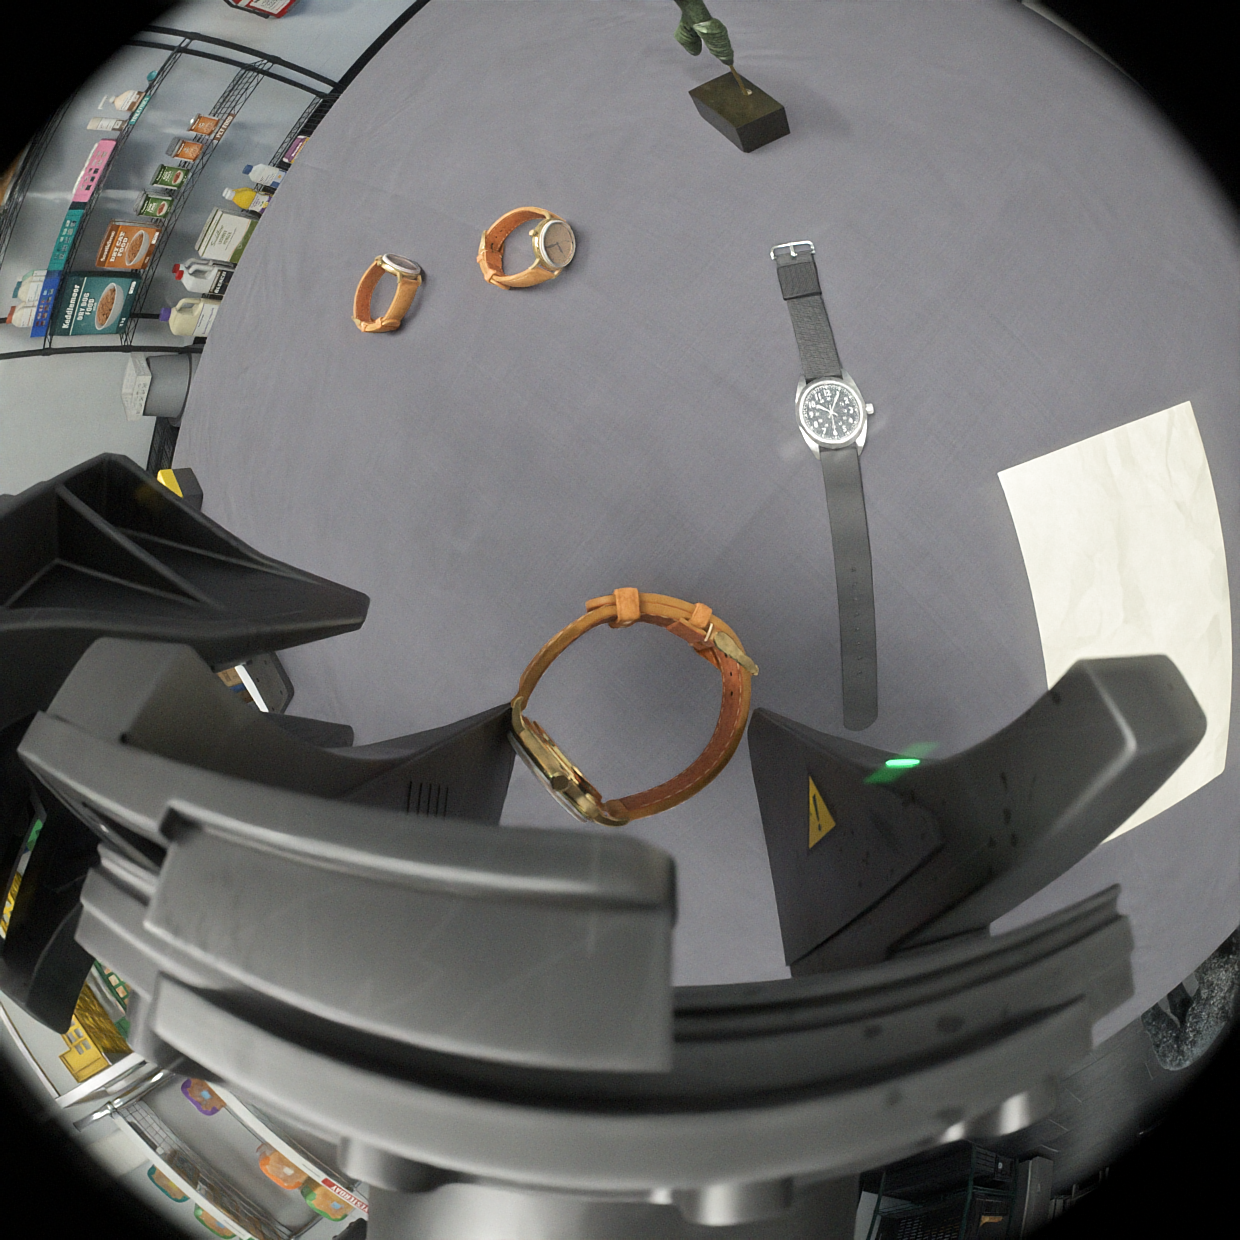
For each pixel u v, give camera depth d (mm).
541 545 323
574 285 276
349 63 963
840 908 72
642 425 281
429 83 270
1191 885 155
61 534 57
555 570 323
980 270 181
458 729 103
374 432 362
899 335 213
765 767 123
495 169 274
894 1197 1129
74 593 56
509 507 327
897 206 189
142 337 1346
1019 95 108
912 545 237
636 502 293
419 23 249
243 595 85
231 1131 561
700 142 220
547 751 120
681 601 139
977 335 194
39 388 962
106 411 1415
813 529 257
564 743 349
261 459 436
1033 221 152
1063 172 123
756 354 247
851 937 68
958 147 155
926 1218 720
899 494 234
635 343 271
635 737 326
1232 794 137
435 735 96
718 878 325
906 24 117
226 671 1415
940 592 235
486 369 312
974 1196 622
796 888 94
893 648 252
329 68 926
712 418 265
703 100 186
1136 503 169
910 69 140
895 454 230
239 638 75
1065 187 128
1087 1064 716
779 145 203
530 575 331
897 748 260
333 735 120
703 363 260
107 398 1376
